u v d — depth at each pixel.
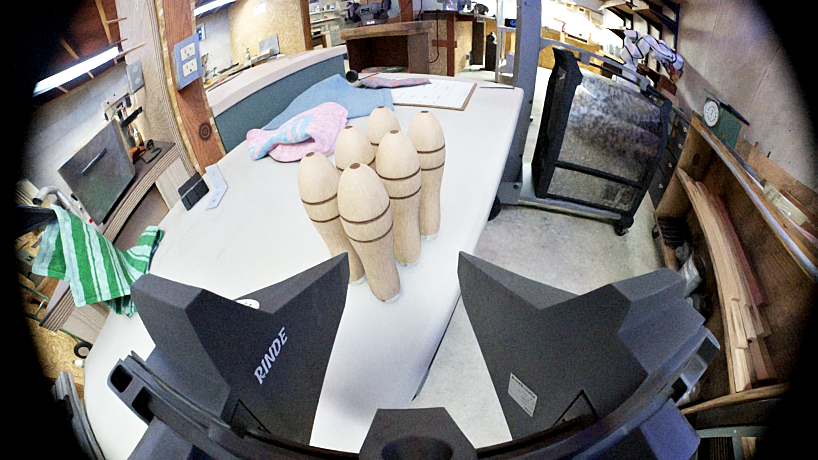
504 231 1.233
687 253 0.716
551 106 1.109
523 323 0.056
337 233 0.163
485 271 0.078
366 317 0.195
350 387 0.154
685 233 0.845
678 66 0.685
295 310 0.055
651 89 0.724
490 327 0.073
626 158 0.876
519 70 0.822
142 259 0.203
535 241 1.179
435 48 2.535
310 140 0.371
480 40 3.661
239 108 0.453
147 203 0.297
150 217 0.313
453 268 0.226
